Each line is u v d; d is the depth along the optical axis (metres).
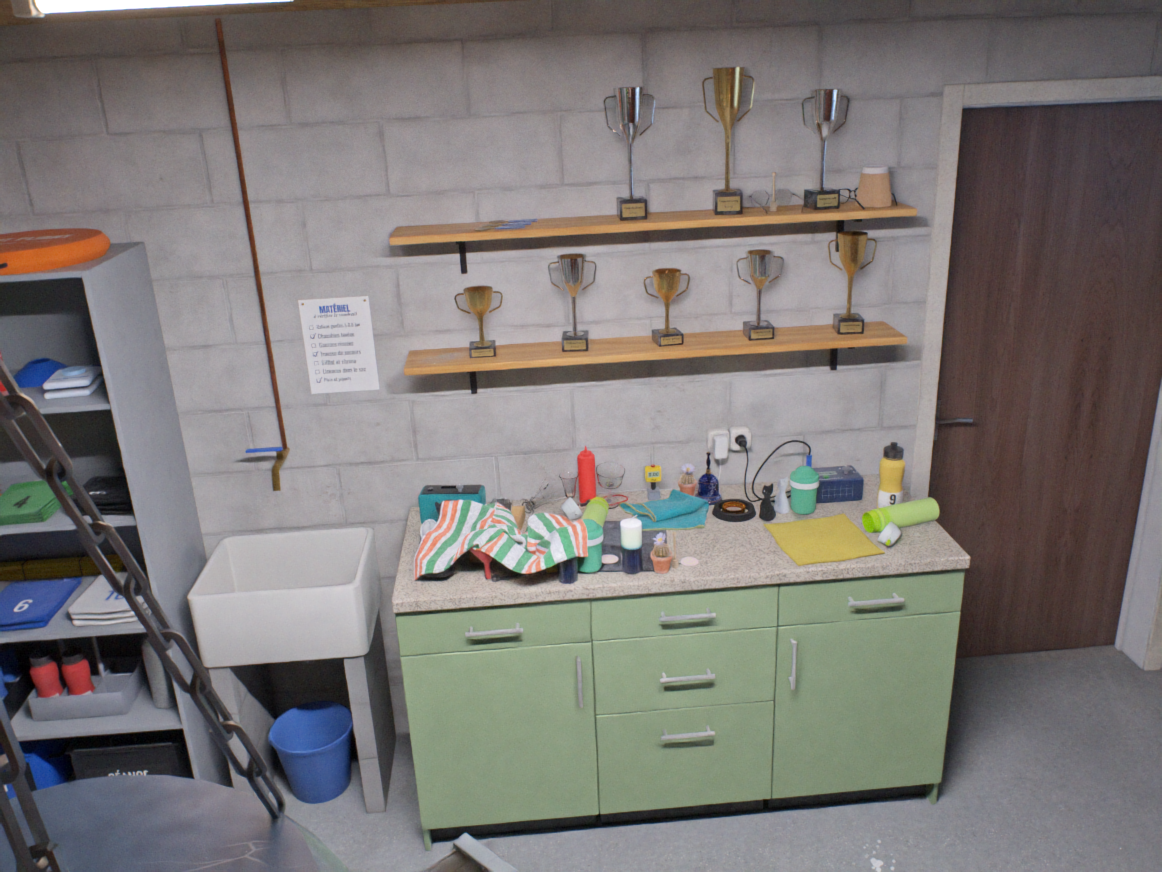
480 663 2.732
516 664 2.742
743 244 2.989
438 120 2.797
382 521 3.219
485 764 2.853
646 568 2.720
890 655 2.827
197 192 2.815
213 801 0.553
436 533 2.809
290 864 0.506
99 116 2.724
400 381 3.058
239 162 2.773
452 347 3.033
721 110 2.729
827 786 2.978
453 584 2.693
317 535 3.179
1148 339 3.370
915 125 2.902
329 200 2.851
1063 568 3.670
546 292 2.995
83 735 2.928
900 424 3.238
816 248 3.010
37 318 2.892
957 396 3.391
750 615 2.744
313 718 3.321
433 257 2.932
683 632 2.747
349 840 3.031
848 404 3.199
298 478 3.145
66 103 2.706
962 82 2.869
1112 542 3.646
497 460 3.175
